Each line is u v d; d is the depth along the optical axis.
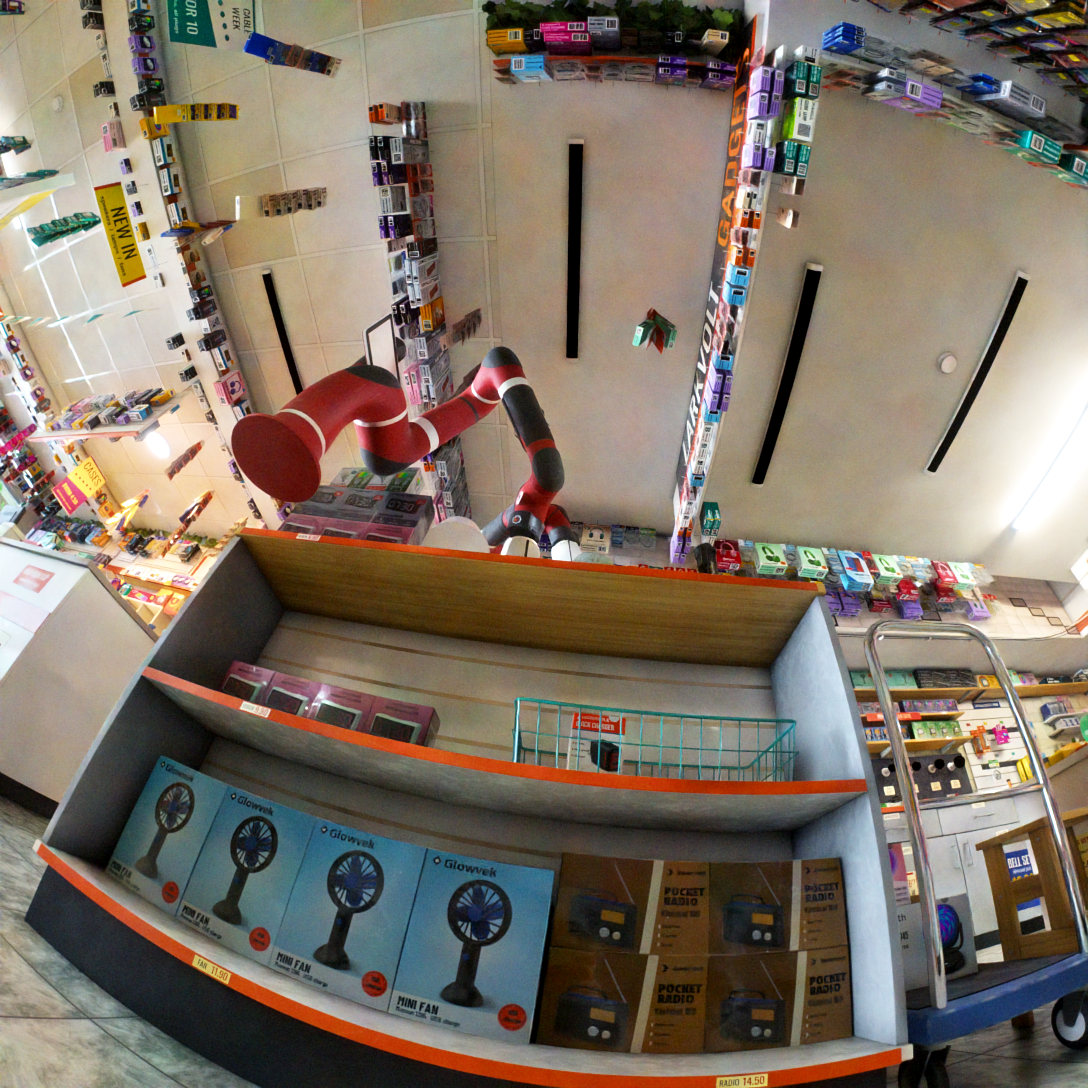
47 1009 0.171
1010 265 1.302
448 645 1.050
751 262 1.497
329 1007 0.344
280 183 1.897
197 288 2.209
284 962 0.418
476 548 1.272
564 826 0.751
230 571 0.892
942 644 2.704
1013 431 1.839
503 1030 0.382
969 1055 0.320
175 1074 0.200
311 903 0.488
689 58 1.356
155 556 3.432
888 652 2.833
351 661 1.007
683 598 0.856
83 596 1.207
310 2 1.187
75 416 2.551
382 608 1.025
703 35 1.213
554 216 1.994
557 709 0.932
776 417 2.082
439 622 1.028
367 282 2.323
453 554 0.868
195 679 0.783
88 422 2.378
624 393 2.658
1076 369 1.486
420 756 0.586
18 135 1.323
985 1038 0.357
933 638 2.648
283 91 1.523
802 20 0.908
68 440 2.566
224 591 0.875
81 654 1.189
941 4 0.587
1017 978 0.301
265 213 1.442
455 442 2.873
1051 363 1.522
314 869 0.526
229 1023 0.300
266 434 0.738
